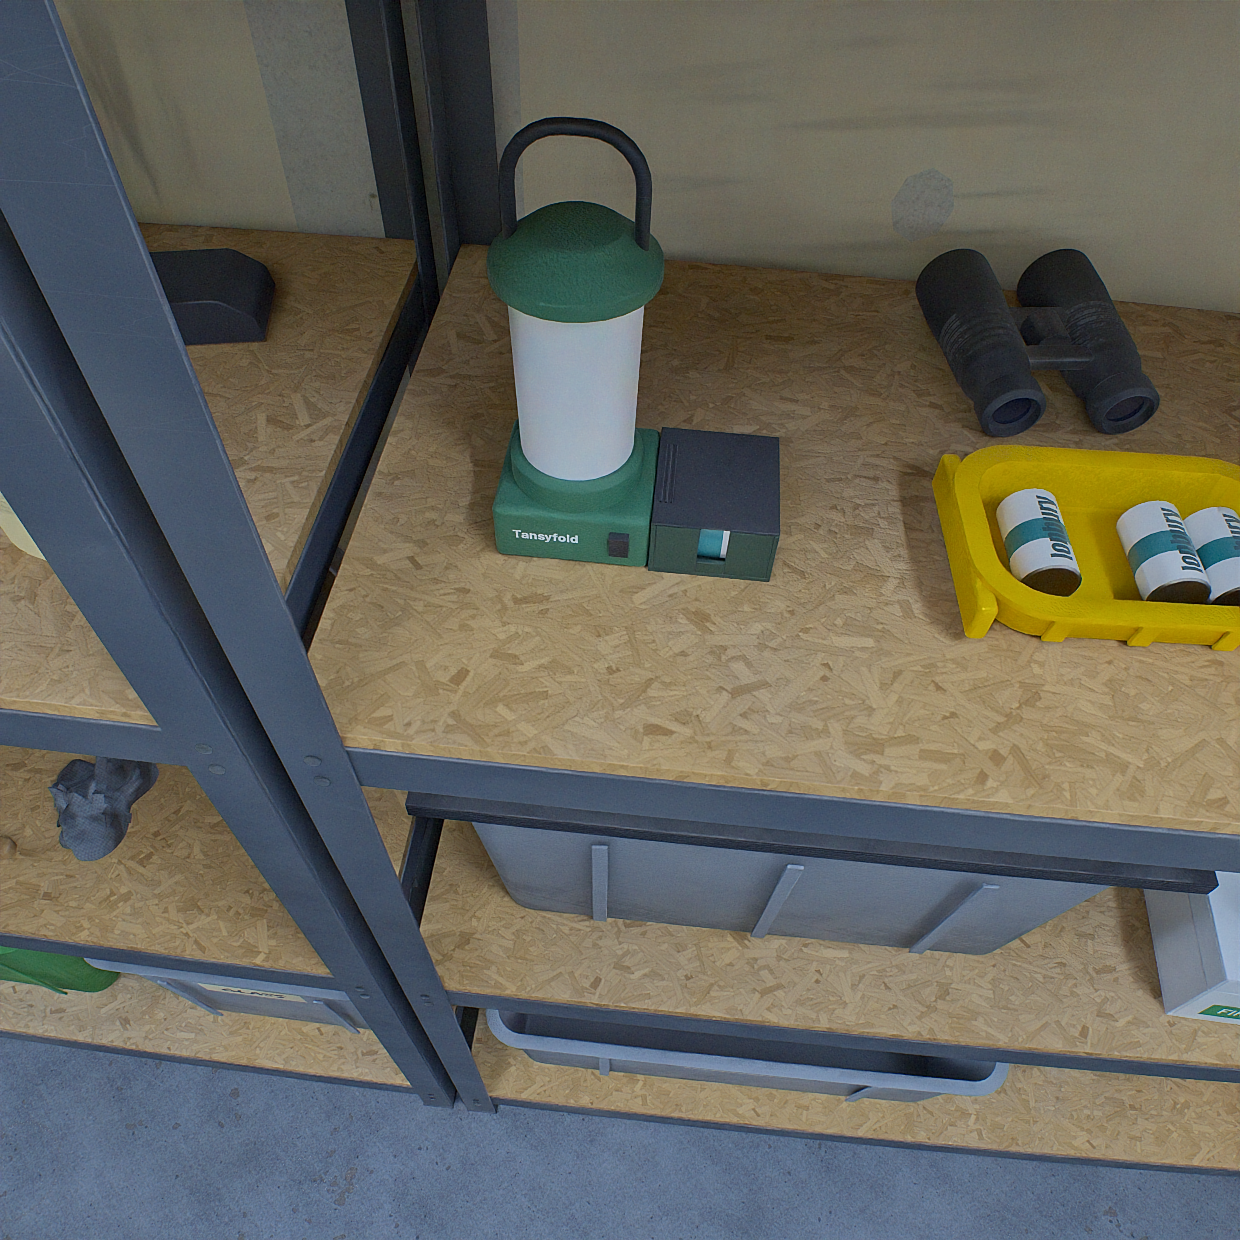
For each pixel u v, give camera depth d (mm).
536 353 442
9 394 302
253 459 588
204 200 758
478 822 620
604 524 514
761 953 826
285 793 553
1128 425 620
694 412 627
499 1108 1245
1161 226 695
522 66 654
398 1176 1192
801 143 677
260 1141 1211
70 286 266
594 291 407
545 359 442
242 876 855
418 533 554
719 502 520
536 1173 1199
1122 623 479
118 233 251
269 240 742
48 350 305
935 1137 1147
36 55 215
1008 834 479
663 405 630
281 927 828
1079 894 669
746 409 630
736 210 723
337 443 600
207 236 744
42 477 332
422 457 593
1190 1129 1156
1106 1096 1179
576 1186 1192
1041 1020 796
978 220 708
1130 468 548
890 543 559
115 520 354
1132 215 691
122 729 486
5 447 322
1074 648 515
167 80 683
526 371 457
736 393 640
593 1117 1242
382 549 545
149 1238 1139
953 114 650
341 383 636
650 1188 1192
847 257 744
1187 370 673
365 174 728
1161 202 681
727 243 745
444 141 673
